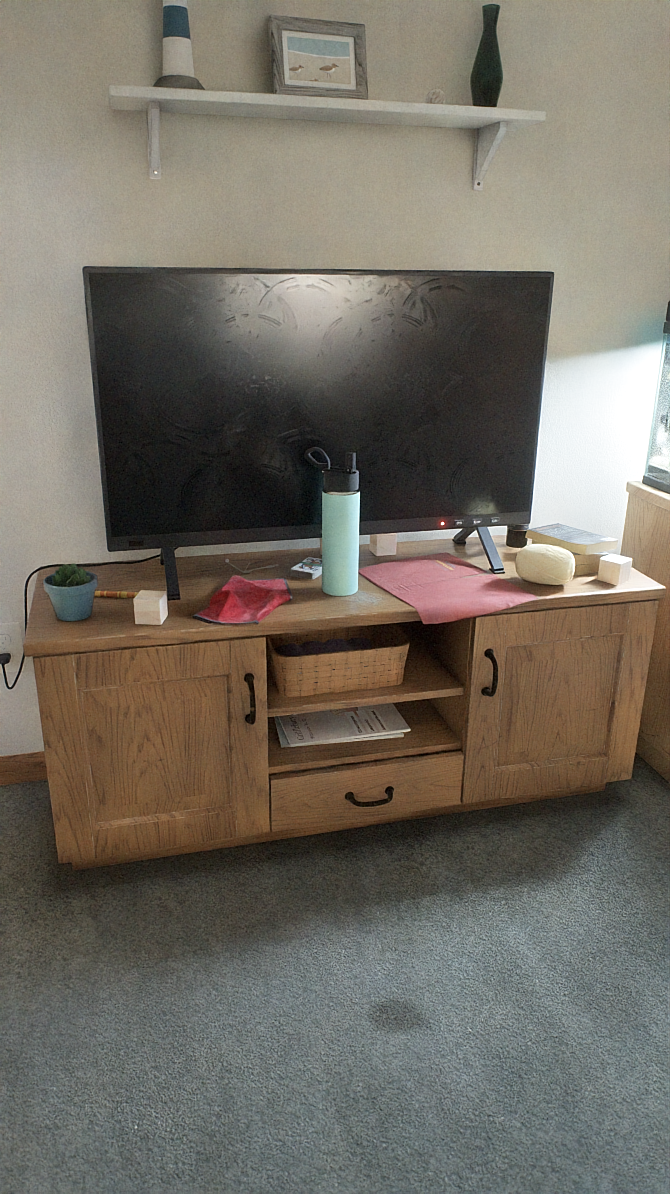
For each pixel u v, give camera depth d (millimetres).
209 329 1682
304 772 1803
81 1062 1376
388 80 1777
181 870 1814
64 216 1715
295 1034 1431
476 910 1712
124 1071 1362
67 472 1891
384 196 1855
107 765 1669
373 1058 1390
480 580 1870
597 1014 1477
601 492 2252
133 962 1574
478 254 1951
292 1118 1290
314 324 1730
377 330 1766
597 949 1618
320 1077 1356
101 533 1958
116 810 1711
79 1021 1450
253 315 1694
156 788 1713
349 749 1857
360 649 1788
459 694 1853
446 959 1590
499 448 1929
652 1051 1408
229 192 1775
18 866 1820
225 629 1626
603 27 1847
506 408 1899
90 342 1638
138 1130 1270
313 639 2006
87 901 1723
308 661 1764
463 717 1867
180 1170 1214
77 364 1818
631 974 1561
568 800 2069
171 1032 1432
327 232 1852
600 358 2117
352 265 1889
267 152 1767
